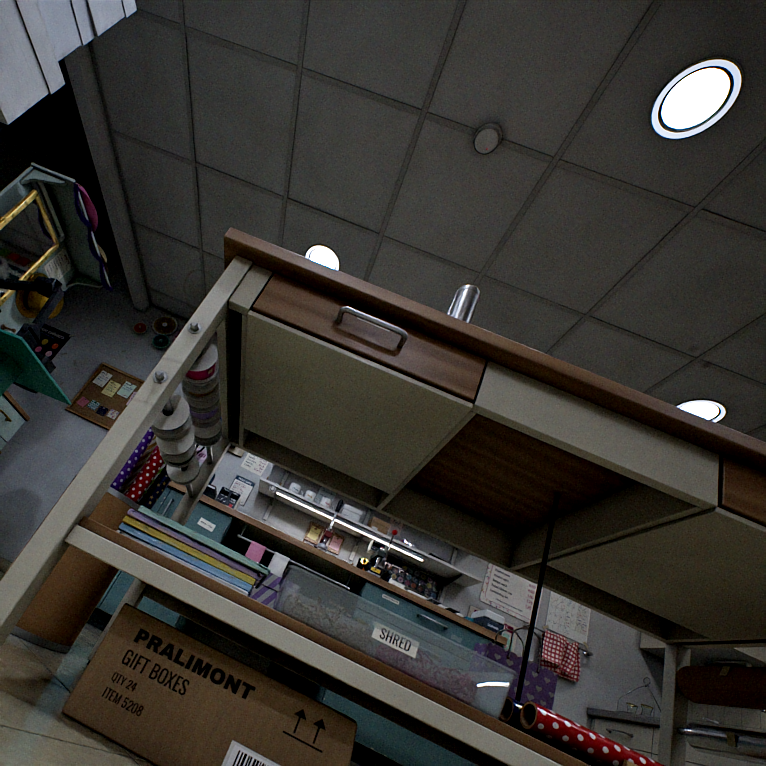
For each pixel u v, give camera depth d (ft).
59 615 3.546
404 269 8.386
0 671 2.257
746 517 2.488
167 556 2.344
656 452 2.597
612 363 8.165
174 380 2.544
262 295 2.814
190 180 8.747
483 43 5.375
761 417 7.808
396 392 2.802
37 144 11.104
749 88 4.783
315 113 6.800
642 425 2.667
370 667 2.042
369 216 7.807
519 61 5.371
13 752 1.444
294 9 5.863
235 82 6.918
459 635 7.796
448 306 8.646
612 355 8.035
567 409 2.669
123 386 11.610
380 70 6.014
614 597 4.275
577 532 3.519
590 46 5.026
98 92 7.971
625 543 3.104
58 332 12.156
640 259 6.578
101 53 7.419
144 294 12.281
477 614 8.301
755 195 5.474
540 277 7.418
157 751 2.045
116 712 2.101
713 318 6.817
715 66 4.758
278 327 2.765
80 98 7.899
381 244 8.161
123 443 2.318
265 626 2.044
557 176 6.170
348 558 10.297
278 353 2.984
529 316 8.092
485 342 2.677
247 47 6.451
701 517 2.575
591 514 3.450
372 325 2.790
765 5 4.312
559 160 5.994
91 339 12.157
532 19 5.043
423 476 4.262
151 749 2.047
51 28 3.669
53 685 2.505
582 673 9.701
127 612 2.291
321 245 8.686
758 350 6.921
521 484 3.704
